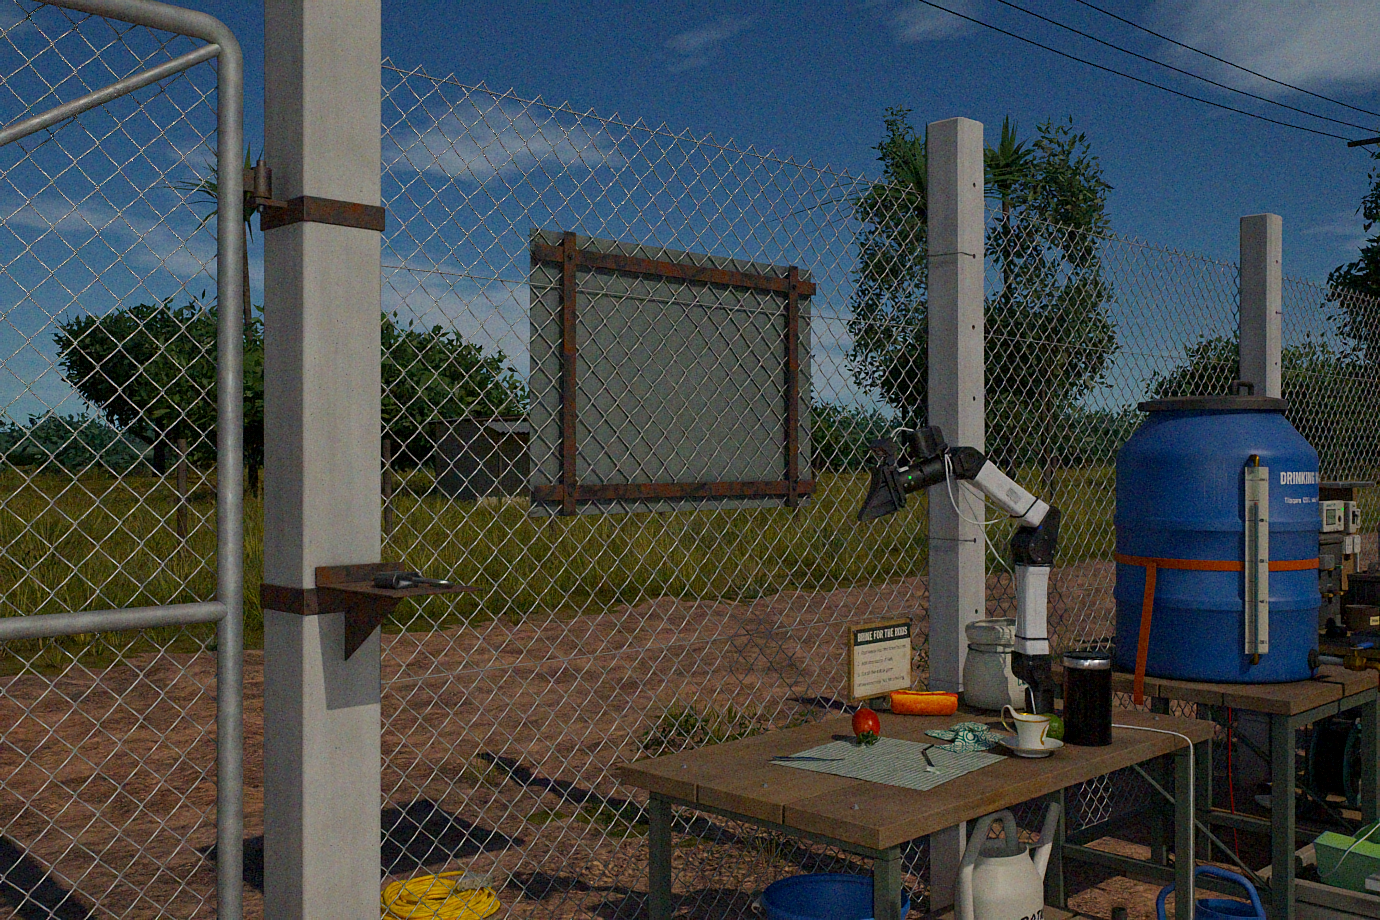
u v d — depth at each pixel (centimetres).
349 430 229.2
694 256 310.5
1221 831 454.7
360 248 230.6
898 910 213.6
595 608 1128.5
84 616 204.2
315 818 224.7
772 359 329.7
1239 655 337.0
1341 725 445.6
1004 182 4259.0
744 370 322.5
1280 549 337.7
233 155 220.2
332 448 226.9
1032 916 273.0
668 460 303.8
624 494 293.0
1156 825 403.4
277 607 229.3
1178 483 343.1
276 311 230.2
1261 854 428.5
